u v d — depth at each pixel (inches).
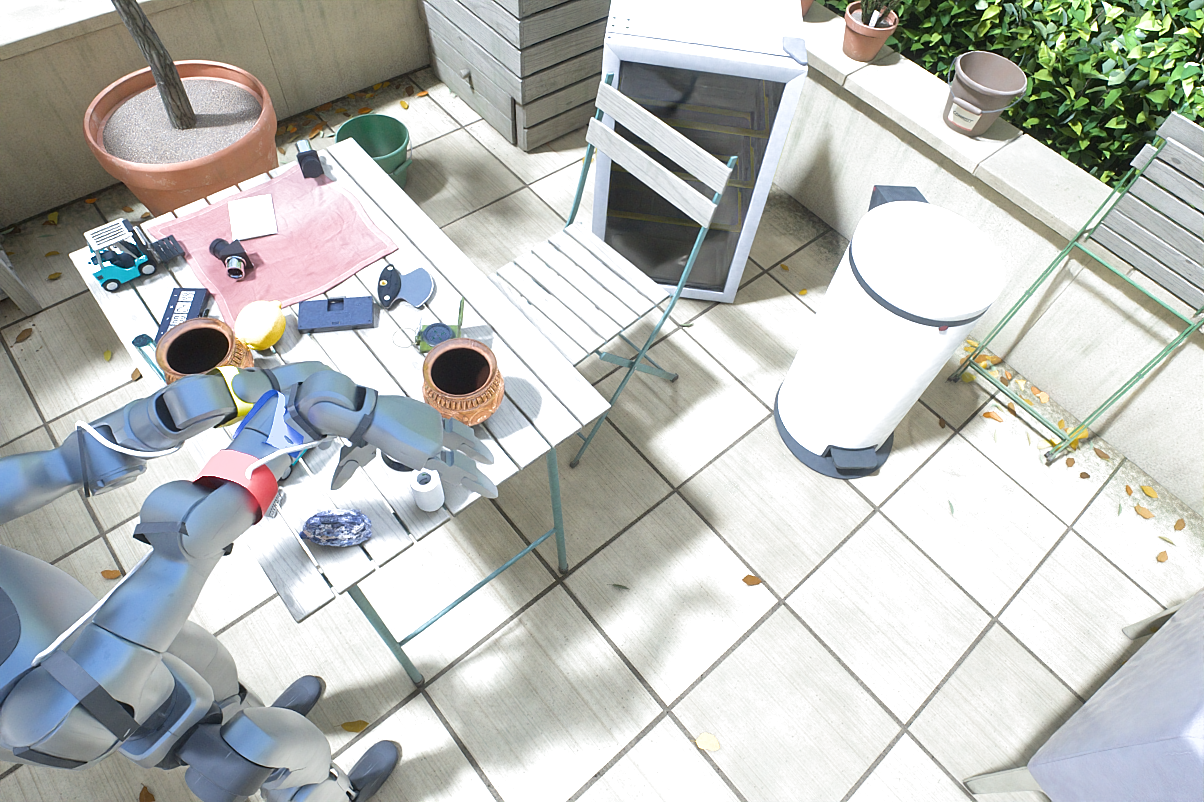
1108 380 83.56
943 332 62.18
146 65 88.00
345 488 44.91
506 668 66.98
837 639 71.53
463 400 44.10
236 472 26.62
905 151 88.25
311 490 44.61
